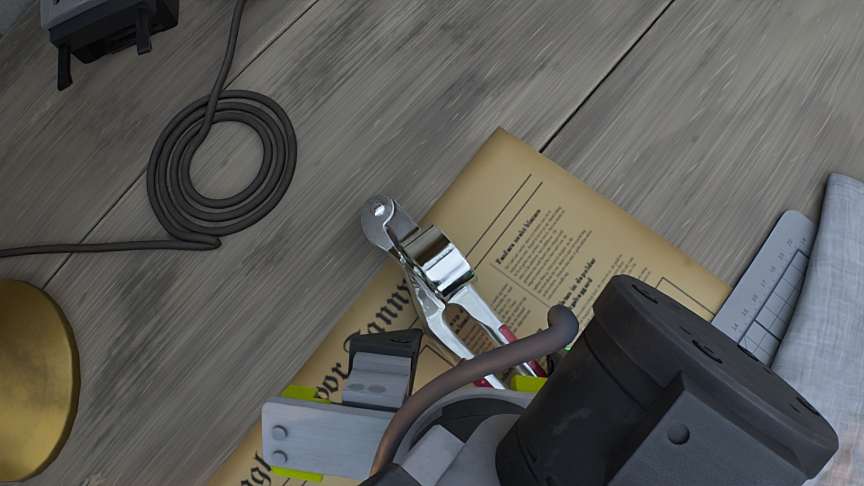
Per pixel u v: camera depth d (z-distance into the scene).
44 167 0.353
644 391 0.094
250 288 0.320
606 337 0.106
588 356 0.108
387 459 0.144
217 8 0.380
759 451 0.077
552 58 0.351
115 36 0.377
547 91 0.344
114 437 0.299
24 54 0.386
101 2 0.329
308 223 0.329
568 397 0.107
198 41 0.372
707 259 0.309
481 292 0.311
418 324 0.308
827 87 0.335
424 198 0.329
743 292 0.299
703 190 0.320
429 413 0.204
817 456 0.087
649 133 0.332
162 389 0.306
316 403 0.210
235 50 0.368
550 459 0.104
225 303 0.318
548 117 0.339
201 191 0.339
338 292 0.316
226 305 0.318
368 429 0.207
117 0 0.329
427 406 0.134
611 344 0.103
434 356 0.303
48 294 0.326
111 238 0.334
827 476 0.264
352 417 0.206
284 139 0.345
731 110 0.334
